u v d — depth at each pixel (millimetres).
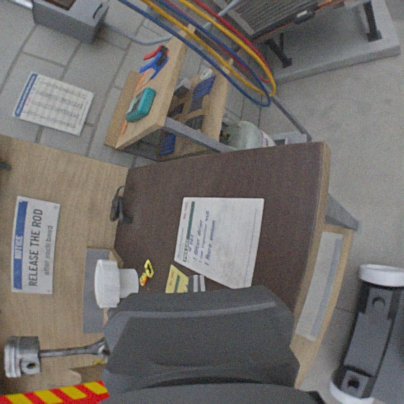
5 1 327
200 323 84
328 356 633
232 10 740
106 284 328
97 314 524
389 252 579
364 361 413
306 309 601
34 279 414
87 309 503
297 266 151
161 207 365
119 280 350
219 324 82
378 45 612
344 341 608
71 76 557
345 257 559
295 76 1067
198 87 622
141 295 108
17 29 384
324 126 920
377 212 654
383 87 659
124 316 88
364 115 742
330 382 489
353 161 776
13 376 200
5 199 366
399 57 579
